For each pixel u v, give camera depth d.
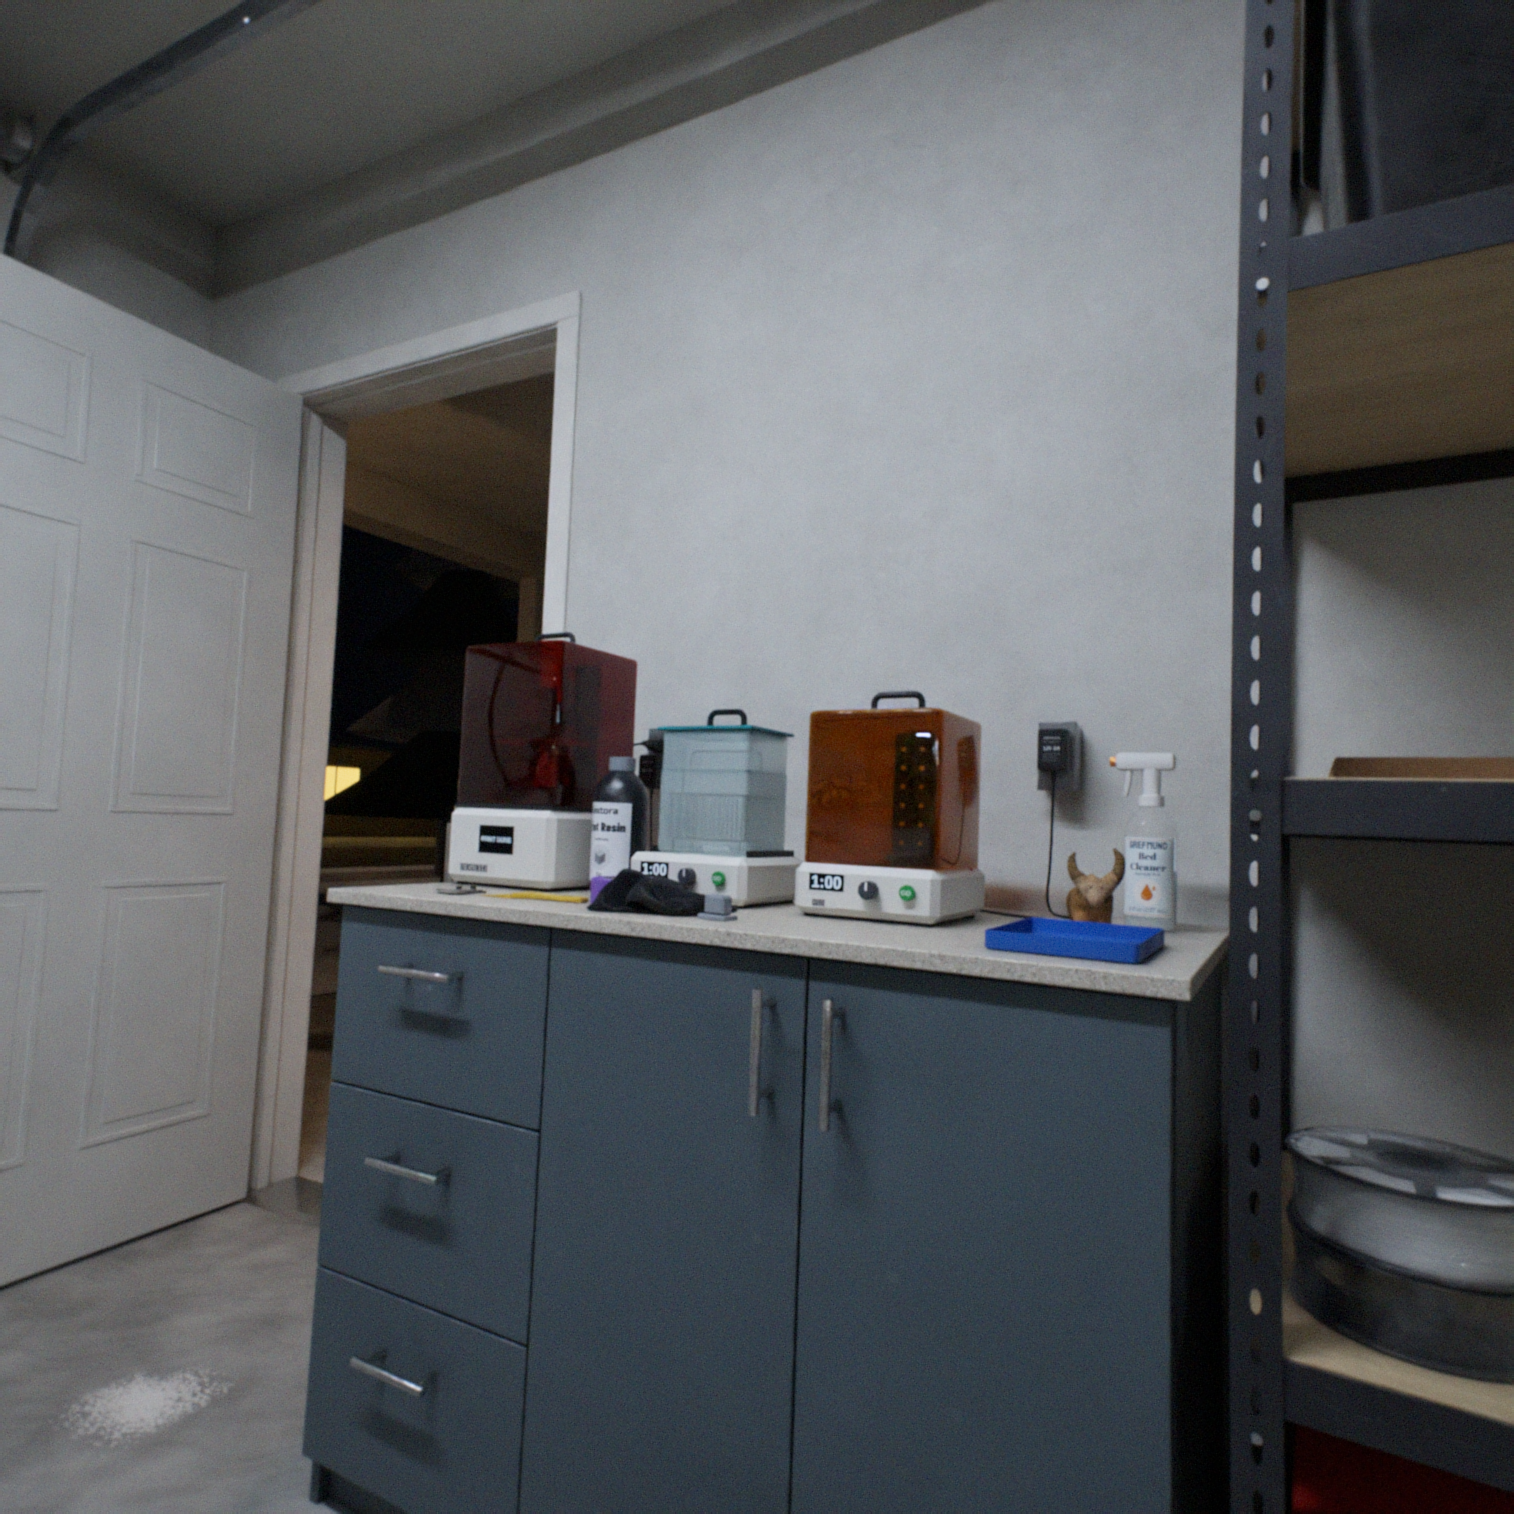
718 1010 1.099
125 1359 1.726
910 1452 0.956
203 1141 2.302
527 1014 1.237
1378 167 0.879
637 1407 1.113
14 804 1.950
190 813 2.264
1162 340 1.491
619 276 2.037
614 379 2.024
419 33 2.052
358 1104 1.377
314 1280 2.021
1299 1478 0.875
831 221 1.794
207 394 2.298
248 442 2.388
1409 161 0.868
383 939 1.377
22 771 1.962
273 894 2.508
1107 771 1.483
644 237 2.011
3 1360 1.717
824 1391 1.004
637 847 1.494
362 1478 1.317
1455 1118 1.248
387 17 2.016
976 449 1.624
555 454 2.076
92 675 2.076
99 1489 1.408
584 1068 1.186
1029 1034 0.928
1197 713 1.427
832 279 1.784
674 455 1.933
